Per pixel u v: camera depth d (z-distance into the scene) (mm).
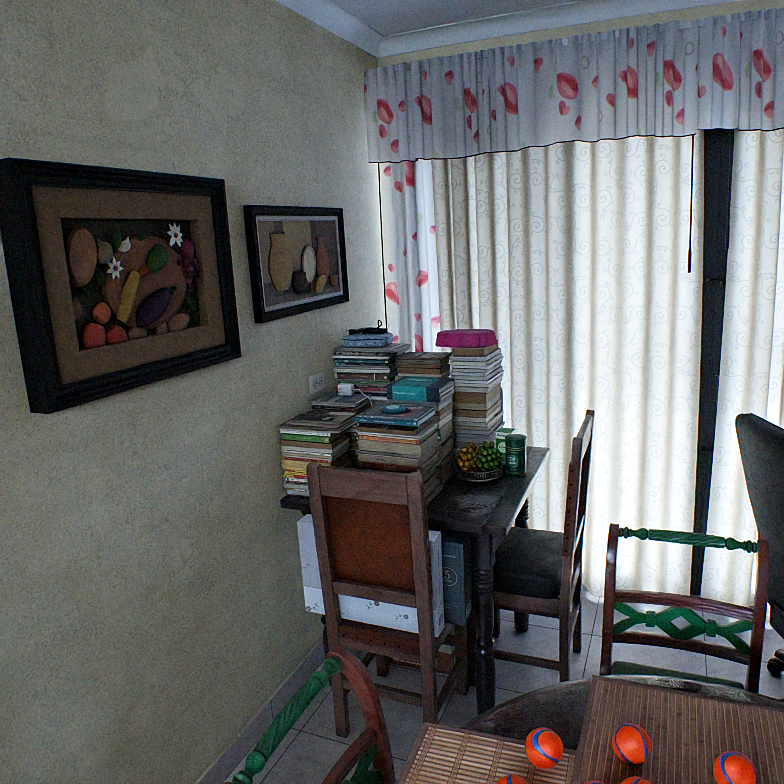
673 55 2240
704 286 2565
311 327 2418
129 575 1618
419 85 2618
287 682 2332
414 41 2761
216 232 1807
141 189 1538
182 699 1814
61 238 1344
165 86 1664
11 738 1310
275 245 2139
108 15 1476
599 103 2374
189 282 1725
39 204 1290
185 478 1805
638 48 2295
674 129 2310
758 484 1933
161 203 1612
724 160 2436
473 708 2270
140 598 1656
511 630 2722
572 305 2721
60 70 1367
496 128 2539
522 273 2704
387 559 1949
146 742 1683
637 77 2298
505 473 2345
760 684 2273
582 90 2407
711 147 2444
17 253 1254
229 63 1903
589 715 1178
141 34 1576
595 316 2647
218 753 1974
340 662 1285
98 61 1459
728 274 2436
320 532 1979
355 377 2528
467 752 1110
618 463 2783
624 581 2920
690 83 2234
